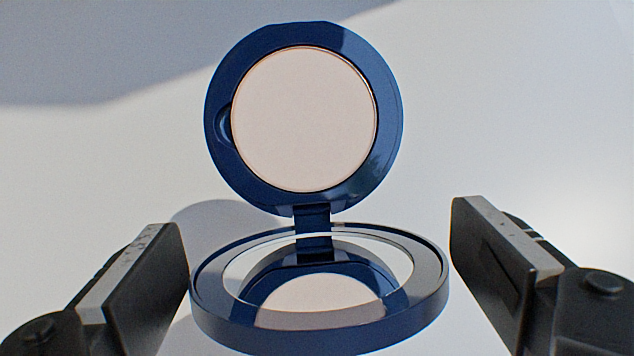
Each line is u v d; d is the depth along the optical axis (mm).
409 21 306
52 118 290
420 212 233
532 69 275
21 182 266
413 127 261
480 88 271
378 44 297
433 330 203
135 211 249
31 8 353
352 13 315
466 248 93
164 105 287
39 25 341
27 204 258
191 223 242
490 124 257
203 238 237
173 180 257
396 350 200
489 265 80
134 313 75
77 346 56
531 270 65
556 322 52
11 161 275
